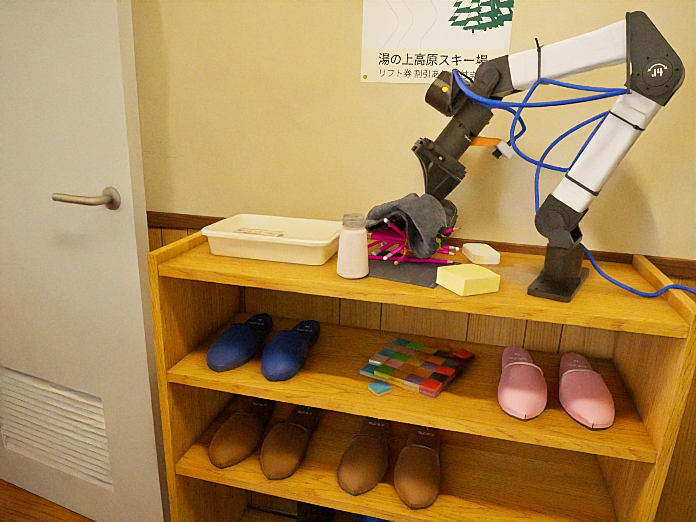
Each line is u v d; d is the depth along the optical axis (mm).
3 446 1575
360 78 1086
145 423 1282
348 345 1145
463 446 1163
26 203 1241
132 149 1086
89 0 1015
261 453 1076
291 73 1119
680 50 930
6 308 1381
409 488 984
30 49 1109
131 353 1234
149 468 1323
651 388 866
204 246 1070
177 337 1033
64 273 1253
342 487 1015
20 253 1298
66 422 1416
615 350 1096
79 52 1059
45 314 1323
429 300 830
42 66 1108
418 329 1212
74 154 1138
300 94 1127
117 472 1381
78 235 1199
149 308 1203
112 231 1154
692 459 1135
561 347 1139
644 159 995
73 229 1200
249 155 1196
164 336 987
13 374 1471
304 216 1204
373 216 973
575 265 869
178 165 1249
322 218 1195
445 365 1027
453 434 1205
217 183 1236
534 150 1041
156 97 1214
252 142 1185
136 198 1117
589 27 956
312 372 1023
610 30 755
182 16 1144
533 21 977
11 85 1159
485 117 909
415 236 958
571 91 994
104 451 1397
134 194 1110
